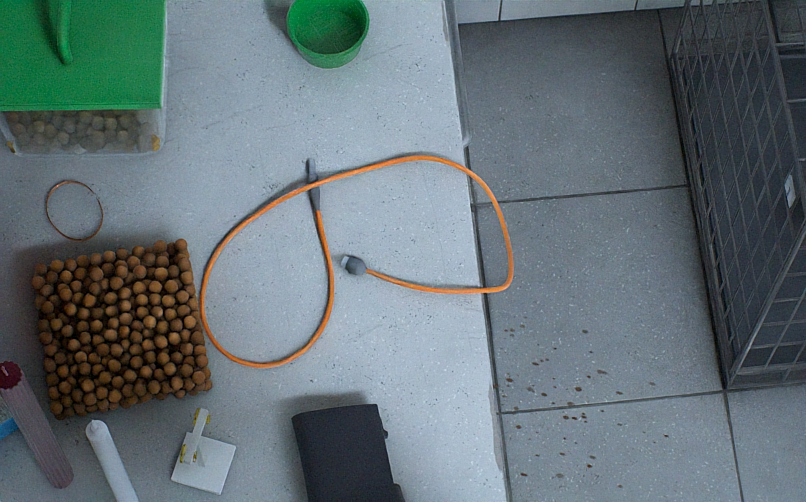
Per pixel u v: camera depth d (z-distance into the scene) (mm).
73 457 1608
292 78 1750
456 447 1614
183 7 1779
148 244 1685
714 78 2500
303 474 1586
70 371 1610
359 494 1569
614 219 2683
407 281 1673
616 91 2762
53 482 1583
